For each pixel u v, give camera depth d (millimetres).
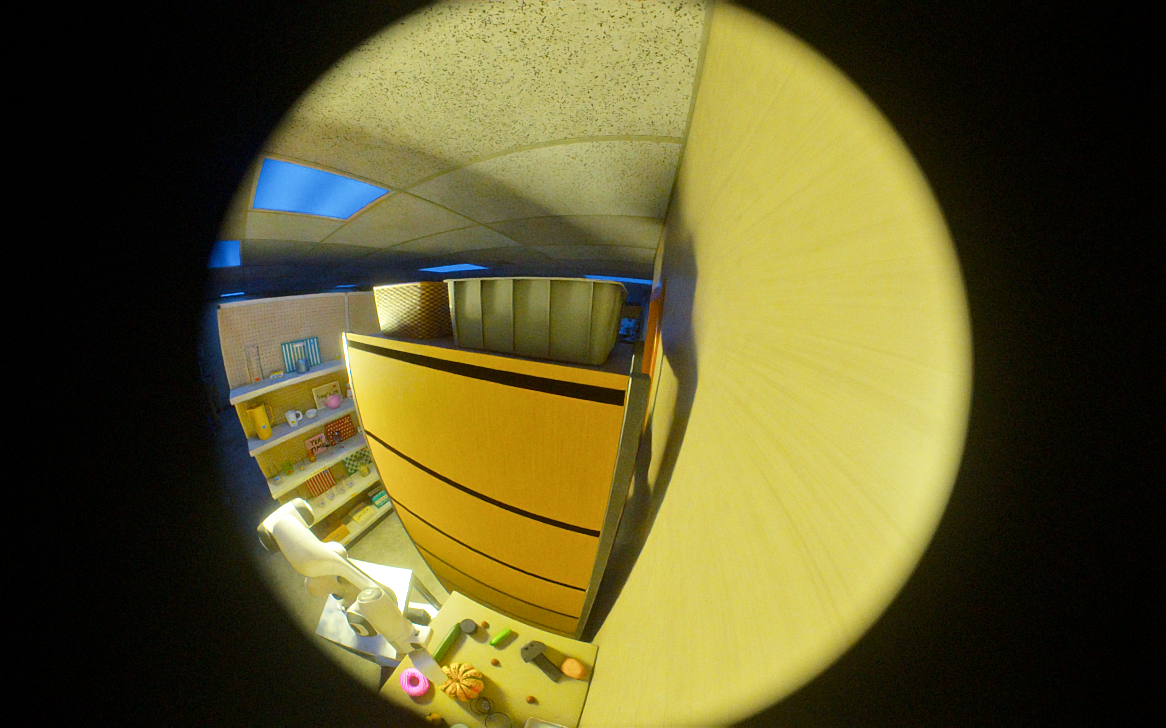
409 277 3768
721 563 119
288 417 724
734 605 80
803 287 94
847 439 55
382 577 579
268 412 629
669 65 186
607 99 304
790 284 107
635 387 324
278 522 183
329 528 883
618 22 112
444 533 611
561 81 255
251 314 479
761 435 127
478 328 473
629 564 502
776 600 54
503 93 275
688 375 370
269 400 643
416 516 646
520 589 599
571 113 357
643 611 237
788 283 109
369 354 481
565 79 249
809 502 66
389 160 412
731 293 210
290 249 761
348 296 1224
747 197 155
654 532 356
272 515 196
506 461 422
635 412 333
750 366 160
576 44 162
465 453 450
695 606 121
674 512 279
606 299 394
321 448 1026
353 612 181
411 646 195
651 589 249
